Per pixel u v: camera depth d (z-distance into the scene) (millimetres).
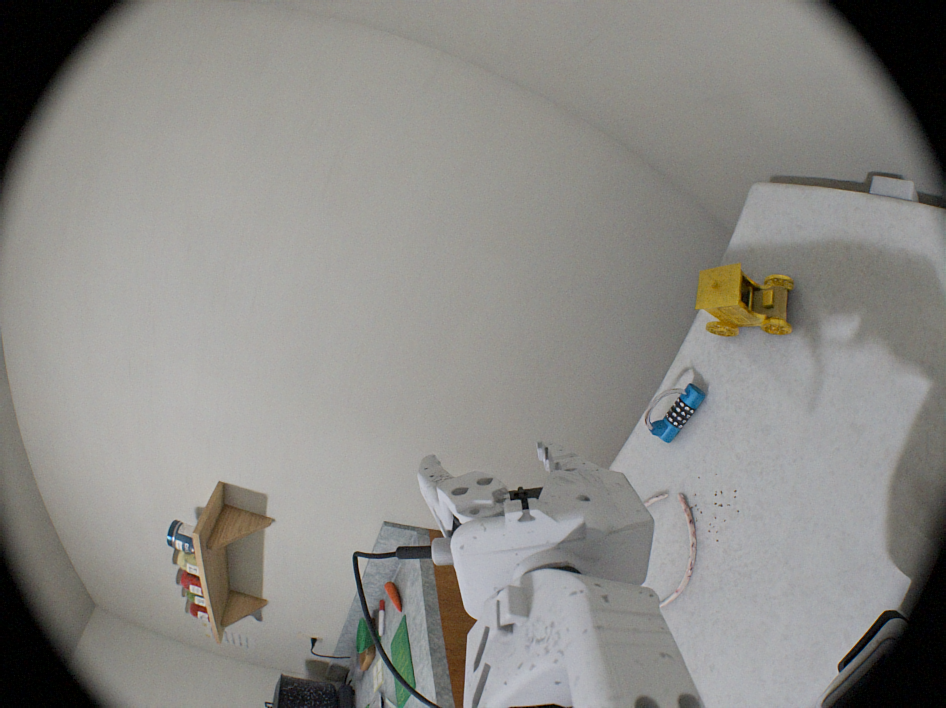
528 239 729
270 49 470
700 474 330
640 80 399
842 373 210
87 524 803
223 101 493
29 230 438
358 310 725
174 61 419
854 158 247
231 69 467
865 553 145
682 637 265
